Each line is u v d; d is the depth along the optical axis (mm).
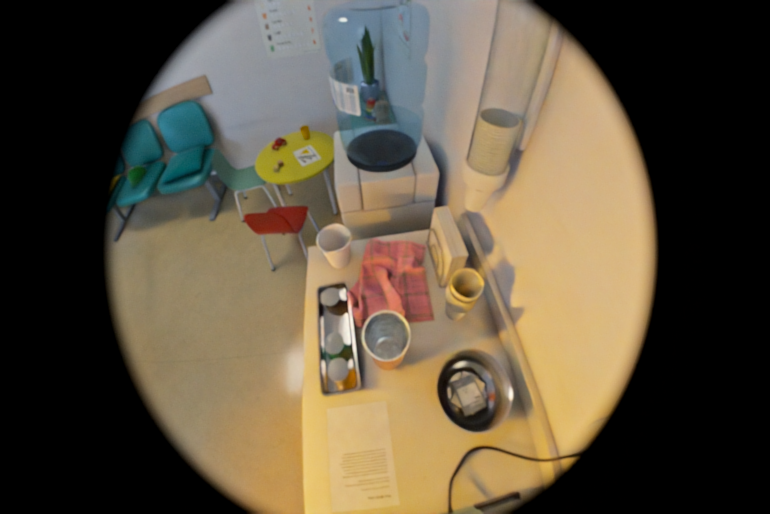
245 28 1492
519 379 472
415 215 861
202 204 2234
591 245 294
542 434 394
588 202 291
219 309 1601
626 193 231
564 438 355
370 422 465
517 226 465
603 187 263
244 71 1718
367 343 454
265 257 1834
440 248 583
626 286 243
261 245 1903
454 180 763
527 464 400
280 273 1746
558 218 351
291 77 1822
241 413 1236
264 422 1212
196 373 1357
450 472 408
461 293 546
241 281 1722
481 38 468
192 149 1869
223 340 1476
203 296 1662
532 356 453
